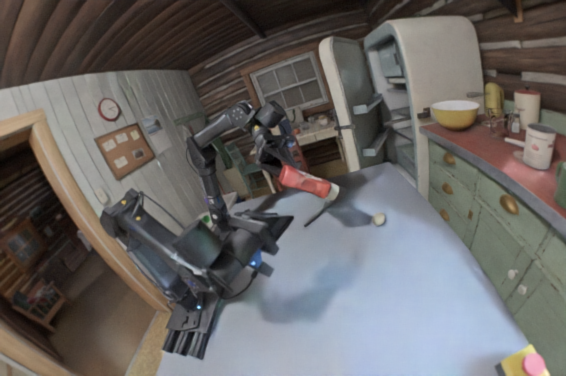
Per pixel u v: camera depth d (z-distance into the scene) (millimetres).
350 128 1118
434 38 694
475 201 591
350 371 322
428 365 262
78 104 1022
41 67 573
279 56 2438
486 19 512
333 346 385
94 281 2530
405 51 773
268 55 2481
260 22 1915
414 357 290
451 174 768
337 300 488
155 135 1890
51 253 2965
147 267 441
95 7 516
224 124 599
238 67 2612
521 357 139
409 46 753
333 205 871
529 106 422
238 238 355
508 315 236
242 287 642
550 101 363
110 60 1141
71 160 978
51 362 471
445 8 745
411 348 309
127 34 963
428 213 611
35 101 657
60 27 454
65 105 907
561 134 341
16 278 1901
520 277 343
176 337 508
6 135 486
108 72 1295
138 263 1407
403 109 1407
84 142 1093
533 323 257
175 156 2167
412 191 744
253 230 346
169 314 1536
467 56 690
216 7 1231
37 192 2844
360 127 1261
